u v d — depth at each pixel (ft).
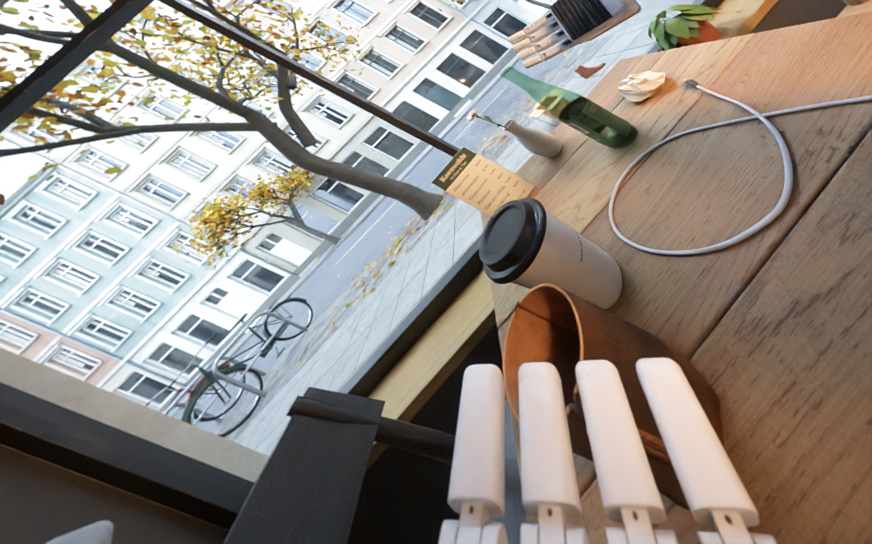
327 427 1.372
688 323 0.597
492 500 0.213
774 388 0.449
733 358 0.508
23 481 2.152
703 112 1.029
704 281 0.631
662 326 0.628
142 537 2.186
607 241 0.923
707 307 0.592
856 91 0.685
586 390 0.265
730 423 0.456
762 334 0.502
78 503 2.181
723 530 0.184
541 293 0.620
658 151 1.056
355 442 1.353
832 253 0.511
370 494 2.058
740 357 0.502
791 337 0.474
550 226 0.765
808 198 0.600
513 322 0.600
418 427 1.495
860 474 0.350
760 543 0.177
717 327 0.556
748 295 0.556
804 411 0.413
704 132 0.955
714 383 0.502
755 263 0.586
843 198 0.556
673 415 0.236
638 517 0.195
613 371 0.276
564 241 0.754
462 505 0.216
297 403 1.406
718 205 0.734
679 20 2.423
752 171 0.733
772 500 0.381
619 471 0.213
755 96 0.905
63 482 2.226
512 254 0.696
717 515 0.190
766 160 0.727
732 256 0.626
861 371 0.402
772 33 1.063
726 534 0.182
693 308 0.609
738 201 0.704
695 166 0.880
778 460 0.399
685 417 0.234
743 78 1.004
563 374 0.573
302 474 1.205
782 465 0.394
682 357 0.542
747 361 0.492
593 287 0.730
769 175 0.694
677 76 1.338
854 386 0.397
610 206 1.018
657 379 0.261
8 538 1.951
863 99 0.650
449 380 2.133
